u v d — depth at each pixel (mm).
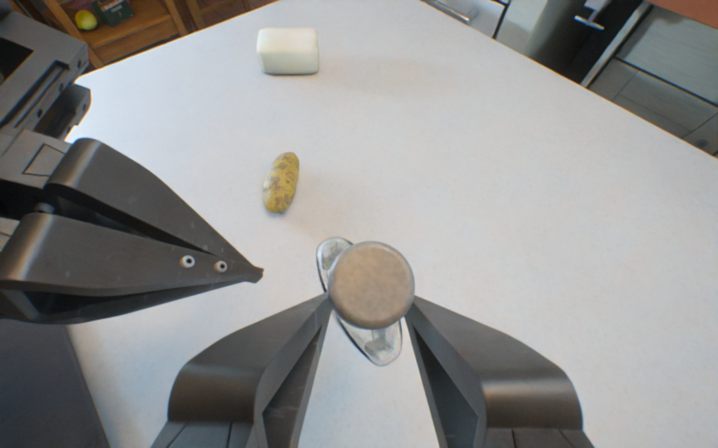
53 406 283
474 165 467
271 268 380
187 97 539
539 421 61
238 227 409
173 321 347
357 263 112
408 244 398
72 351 308
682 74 625
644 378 322
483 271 381
